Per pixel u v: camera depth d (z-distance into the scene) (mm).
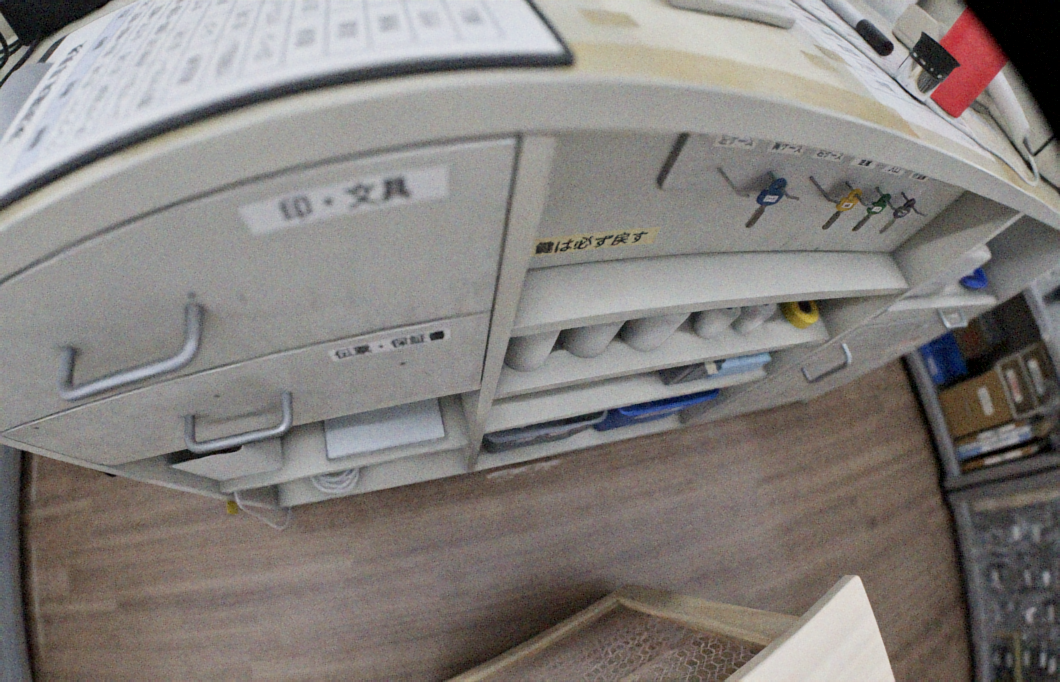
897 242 341
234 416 354
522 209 189
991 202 209
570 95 127
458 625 919
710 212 286
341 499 992
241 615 914
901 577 926
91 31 149
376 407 420
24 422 251
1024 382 734
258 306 215
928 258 313
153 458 493
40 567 919
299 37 122
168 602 915
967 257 307
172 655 879
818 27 165
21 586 900
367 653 899
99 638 878
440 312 266
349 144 133
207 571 939
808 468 1019
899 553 946
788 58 140
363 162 143
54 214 114
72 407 261
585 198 259
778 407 1066
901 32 191
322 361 296
